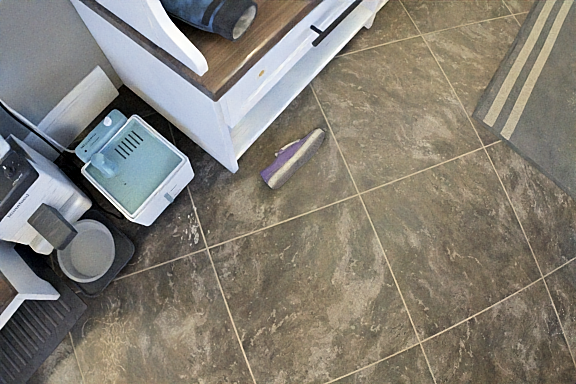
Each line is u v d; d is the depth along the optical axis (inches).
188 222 38.05
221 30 21.87
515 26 47.29
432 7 47.25
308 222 38.51
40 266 35.81
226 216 38.37
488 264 37.87
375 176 40.15
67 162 39.33
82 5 27.10
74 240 36.50
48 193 31.68
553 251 38.46
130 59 30.54
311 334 35.43
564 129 42.78
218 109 26.32
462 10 47.44
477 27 46.73
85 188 38.36
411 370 34.66
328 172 40.08
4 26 24.79
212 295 36.13
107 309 35.22
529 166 41.27
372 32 45.48
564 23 48.07
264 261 37.26
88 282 35.53
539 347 35.41
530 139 42.11
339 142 41.09
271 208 38.78
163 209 37.77
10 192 25.34
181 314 35.48
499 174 40.81
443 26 46.40
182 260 36.95
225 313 35.69
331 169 40.19
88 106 38.72
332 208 39.01
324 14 29.12
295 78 39.55
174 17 23.62
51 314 34.39
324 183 39.73
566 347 35.40
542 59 45.73
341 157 40.61
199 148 40.31
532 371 34.67
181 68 22.55
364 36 45.24
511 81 44.34
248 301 36.11
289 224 38.39
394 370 34.63
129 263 36.62
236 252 37.40
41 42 28.88
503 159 41.36
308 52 40.55
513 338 35.68
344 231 38.38
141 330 34.84
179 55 21.76
